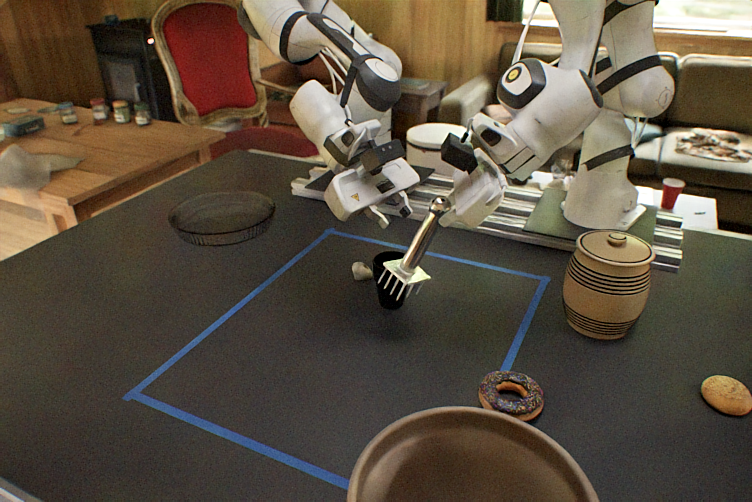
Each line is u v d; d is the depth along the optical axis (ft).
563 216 4.764
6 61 14.647
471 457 2.504
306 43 3.724
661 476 2.666
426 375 3.288
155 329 3.694
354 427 2.947
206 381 3.259
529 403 2.944
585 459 2.756
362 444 2.848
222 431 2.929
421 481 2.469
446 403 3.091
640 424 2.948
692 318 3.750
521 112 2.979
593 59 3.308
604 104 4.217
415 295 4.015
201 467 2.733
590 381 3.233
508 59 11.658
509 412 2.912
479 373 3.300
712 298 3.952
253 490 2.618
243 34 10.236
